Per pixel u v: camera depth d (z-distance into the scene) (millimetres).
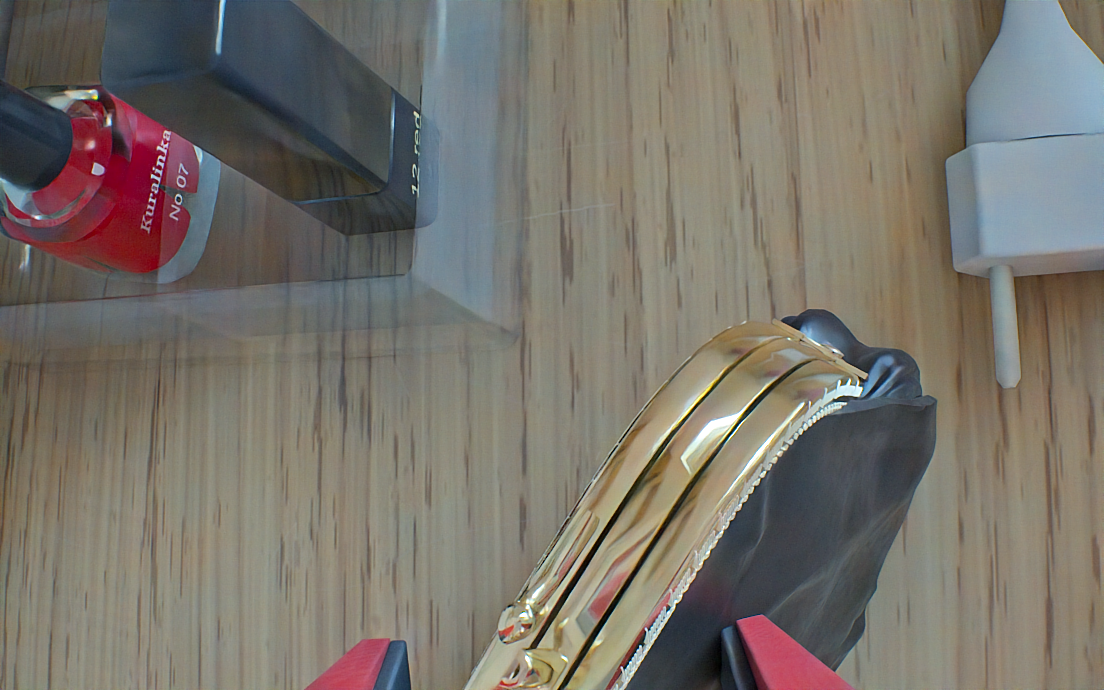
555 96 262
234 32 195
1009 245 217
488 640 244
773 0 253
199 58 191
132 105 201
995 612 218
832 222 241
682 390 162
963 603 220
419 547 251
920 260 235
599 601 153
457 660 245
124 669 265
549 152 260
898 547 225
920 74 241
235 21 195
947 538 223
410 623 249
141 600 267
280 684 254
